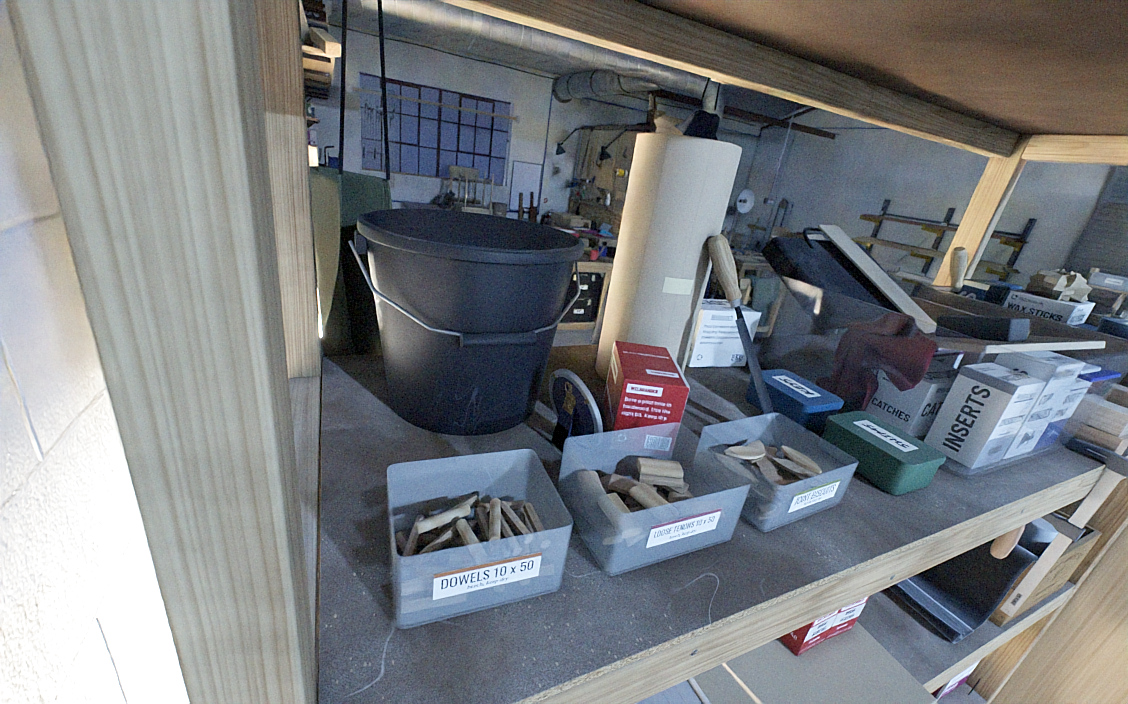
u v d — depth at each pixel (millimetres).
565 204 9467
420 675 325
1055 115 998
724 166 659
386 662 330
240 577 190
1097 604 1197
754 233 11072
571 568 429
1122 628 1161
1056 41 617
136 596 669
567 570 426
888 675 871
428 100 7796
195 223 138
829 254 987
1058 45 629
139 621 675
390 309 544
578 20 672
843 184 9108
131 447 155
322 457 523
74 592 518
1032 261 6700
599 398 751
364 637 344
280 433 189
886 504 591
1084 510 813
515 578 373
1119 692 1177
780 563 471
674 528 433
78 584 527
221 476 171
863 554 500
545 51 3787
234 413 164
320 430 600
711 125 885
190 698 204
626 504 488
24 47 111
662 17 721
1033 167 6647
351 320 881
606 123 9152
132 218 132
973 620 1021
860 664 884
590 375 828
